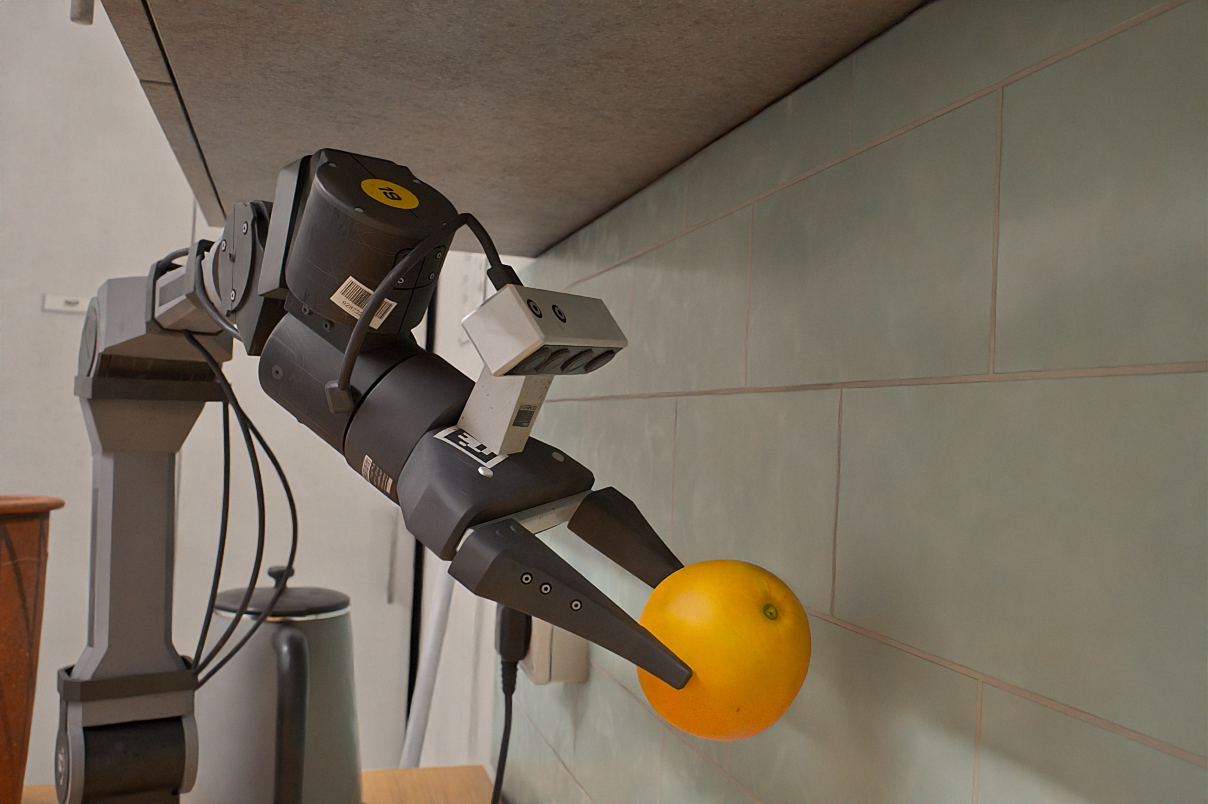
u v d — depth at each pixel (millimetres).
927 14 392
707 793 554
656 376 671
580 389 851
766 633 354
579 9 423
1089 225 304
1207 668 257
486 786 1065
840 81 455
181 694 715
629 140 613
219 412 1743
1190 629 262
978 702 342
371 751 1805
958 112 370
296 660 777
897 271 403
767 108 544
